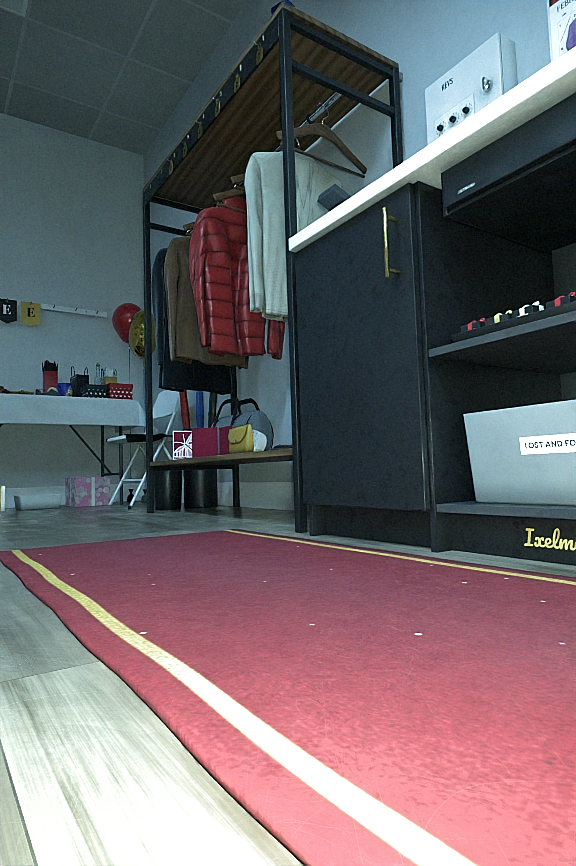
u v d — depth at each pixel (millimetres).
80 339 4287
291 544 1360
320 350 1553
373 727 383
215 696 443
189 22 3333
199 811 309
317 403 1562
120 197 4558
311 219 2172
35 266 4145
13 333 4024
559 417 1045
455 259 1332
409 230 1272
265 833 288
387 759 339
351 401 1437
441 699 433
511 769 327
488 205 1181
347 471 1447
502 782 313
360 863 250
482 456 1192
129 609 744
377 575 948
